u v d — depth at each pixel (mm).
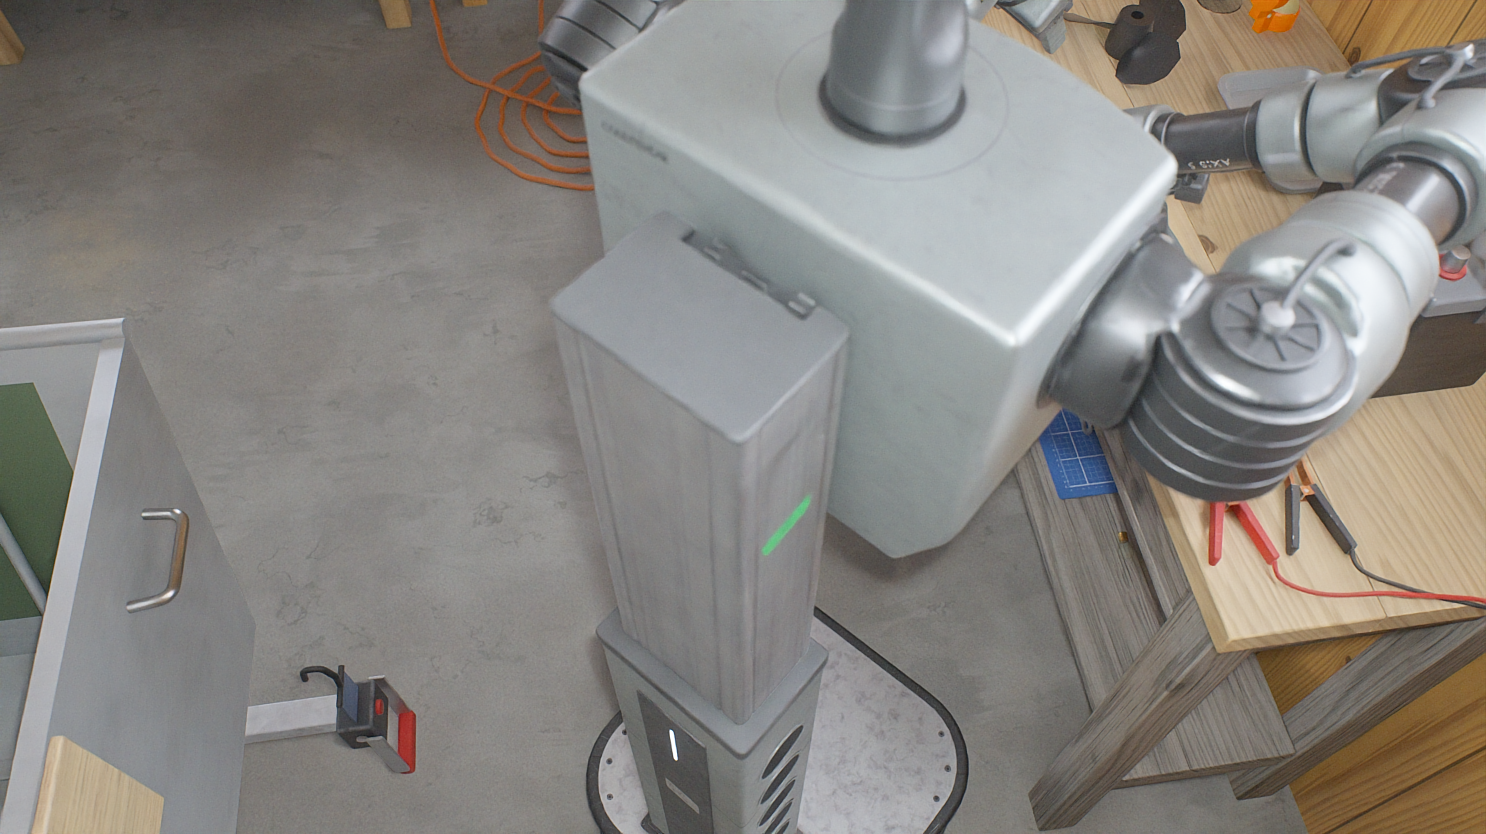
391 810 1744
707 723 885
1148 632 1646
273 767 1781
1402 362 1068
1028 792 1755
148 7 2834
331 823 1733
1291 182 1286
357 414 2151
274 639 1900
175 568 1059
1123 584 1688
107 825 937
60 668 917
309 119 2605
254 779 1771
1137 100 1367
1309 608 1000
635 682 960
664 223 603
